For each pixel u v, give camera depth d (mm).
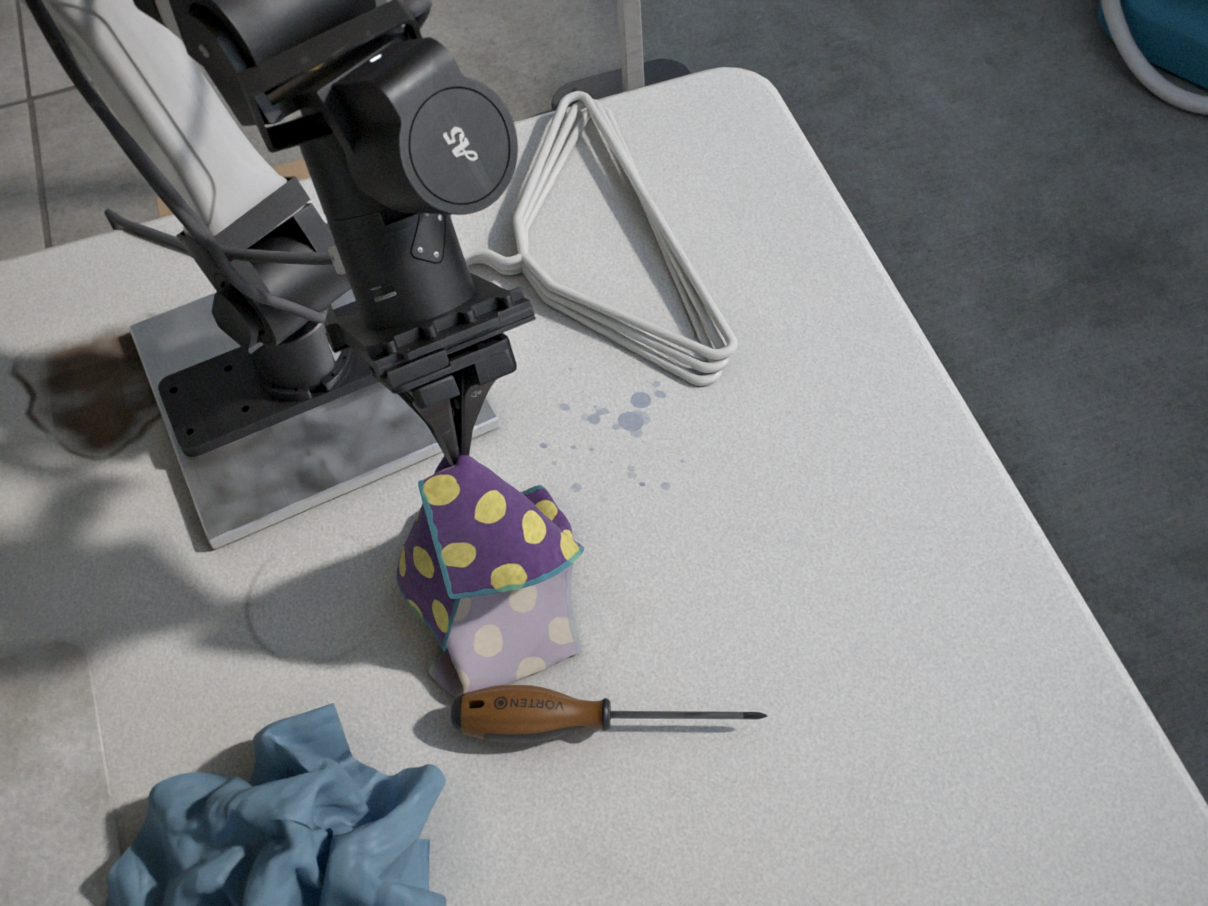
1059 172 2069
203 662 858
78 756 823
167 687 850
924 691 821
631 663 842
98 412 974
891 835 773
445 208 569
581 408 954
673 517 900
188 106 790
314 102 583
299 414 948
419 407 635
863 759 799
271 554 900
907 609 853
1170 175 2054
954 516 889
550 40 2306
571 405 956
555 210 1063
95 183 2169
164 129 787
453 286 651
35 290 1045
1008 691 818
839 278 1008
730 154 1088
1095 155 2086
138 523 920
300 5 585
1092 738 799
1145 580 1674
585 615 862
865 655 837
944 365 1876
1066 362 1867
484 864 776
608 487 916
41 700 845
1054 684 819
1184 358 1860
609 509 906
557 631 851
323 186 629
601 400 957
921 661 832
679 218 1051
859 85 2202
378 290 641
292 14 584
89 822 799
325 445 932
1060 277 1953
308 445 933
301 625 869
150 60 774
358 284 647
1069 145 2101
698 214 1053
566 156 1089
